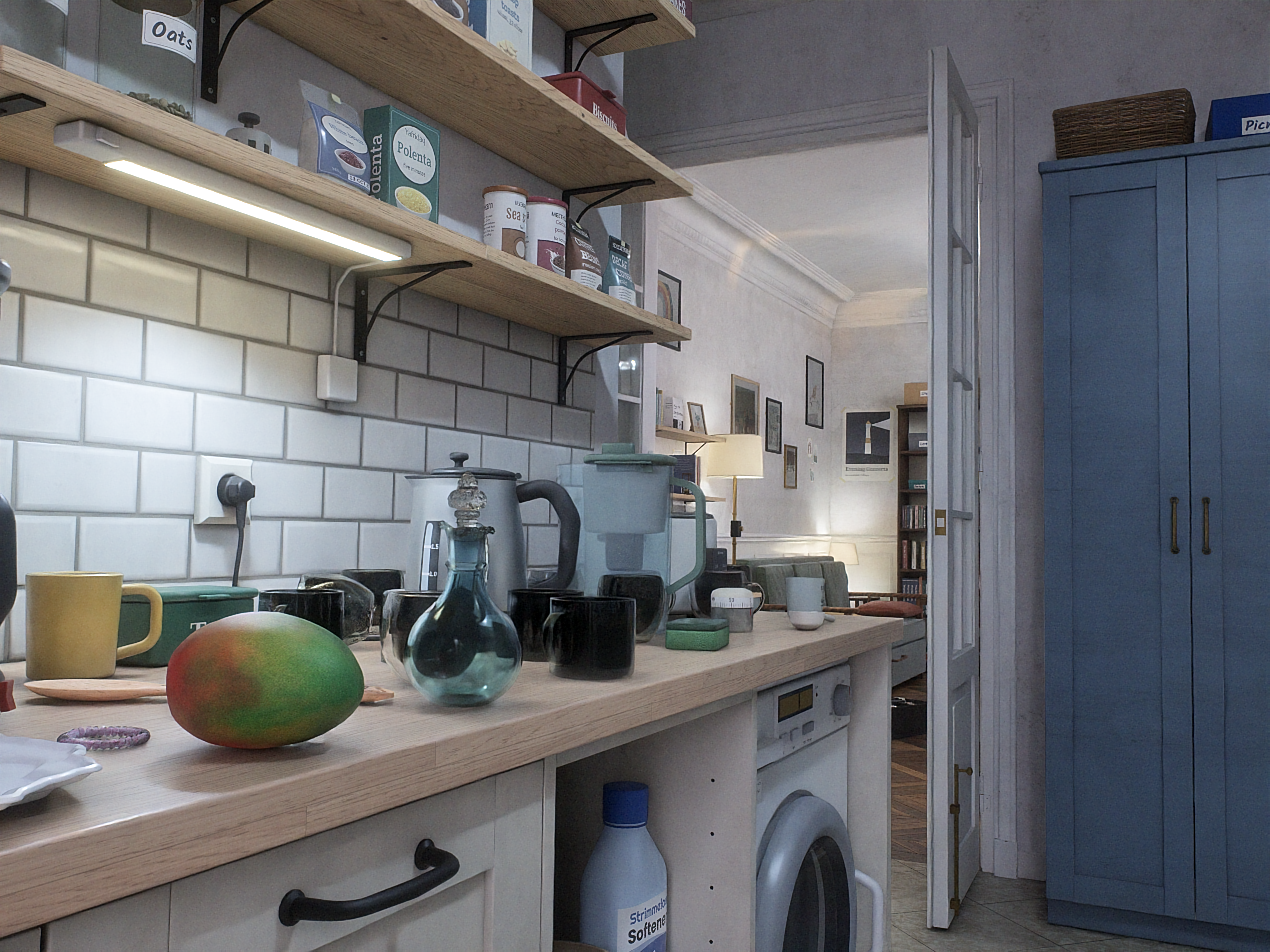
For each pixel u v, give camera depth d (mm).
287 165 1205
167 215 1330
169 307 1332
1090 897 2975
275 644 700
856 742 1962
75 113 1013
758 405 7803
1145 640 2959
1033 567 3521
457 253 1506
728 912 1360
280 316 1492
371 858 737
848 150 5689
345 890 714
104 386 1252
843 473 9295
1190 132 3146
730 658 1290
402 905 765
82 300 1229
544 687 1029
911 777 4903
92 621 1023
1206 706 2880
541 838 926
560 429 2142
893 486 9106
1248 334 2893
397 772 730
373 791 709
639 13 2093
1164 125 3076
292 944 672
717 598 1635
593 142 1886
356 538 1622
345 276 1577
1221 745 2861
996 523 3571
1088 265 3074
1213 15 3383
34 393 1176
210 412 1385
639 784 1354
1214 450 2905
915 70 3777
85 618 1019
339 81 1604
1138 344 3007
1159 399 2970
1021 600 3531
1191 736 2892
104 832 535
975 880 3444
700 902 1376
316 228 1303
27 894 500
